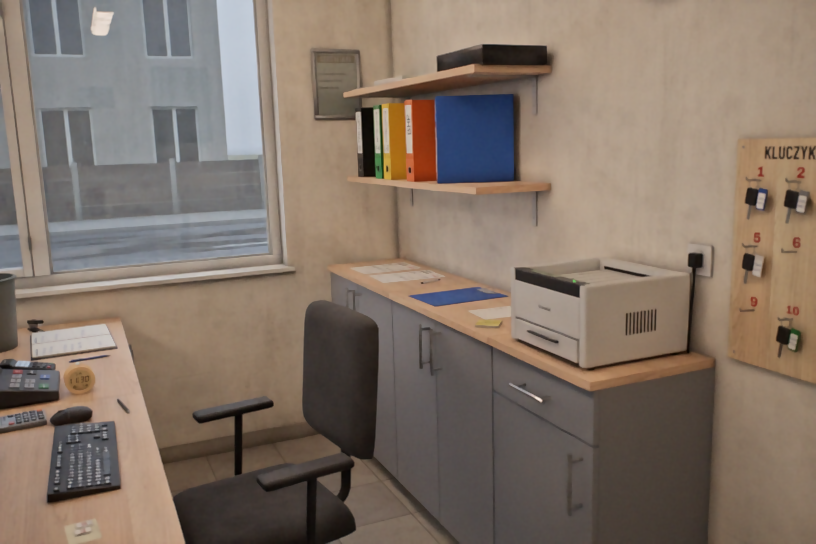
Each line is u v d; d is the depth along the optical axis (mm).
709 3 1903
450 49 3195
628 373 1895
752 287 1845
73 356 2765
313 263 3767
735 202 1867
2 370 2398
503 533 2351
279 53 3543
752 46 1797
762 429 1883
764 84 1777
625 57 2207
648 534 1997
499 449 2321
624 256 2298
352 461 1944
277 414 3808
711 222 1968
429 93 3421
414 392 2900
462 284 3129
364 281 3265
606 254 2377
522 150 2761
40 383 2318
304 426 3871
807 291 1705
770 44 1751
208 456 3670
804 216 1693
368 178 3400
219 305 3605
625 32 2196
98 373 2544
